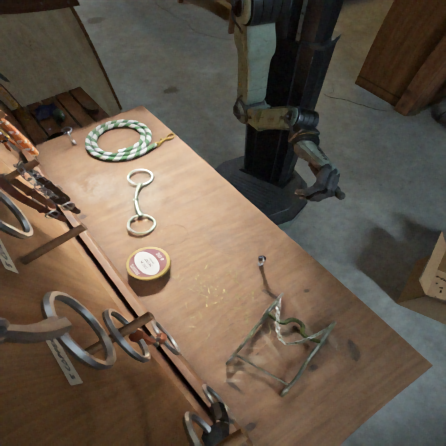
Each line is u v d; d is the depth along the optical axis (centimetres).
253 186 165.5
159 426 30.0
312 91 105.0
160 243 81.9
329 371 66.1
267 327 70.9
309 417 61.5
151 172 93.2
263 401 63.1
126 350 26.3
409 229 180.7
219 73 256.9
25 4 143.5
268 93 113.5
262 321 69.7
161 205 88.1
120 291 69.4
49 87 174.3
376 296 160.3
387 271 167.4
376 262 170.1
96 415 22.1
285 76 102.8
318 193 70.4
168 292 75.1
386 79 225.4
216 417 34.9
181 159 96.9
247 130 139.1
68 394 21.0
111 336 27.0
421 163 206.6
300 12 81.7
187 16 309.1
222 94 242.6
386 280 164.8
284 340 69.5
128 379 32.7
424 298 136.0
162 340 40.2
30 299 26.9
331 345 68.9
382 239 177.3
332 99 239.8
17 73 159.9
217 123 225.9
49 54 160.2
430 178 200.1
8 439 15.8
